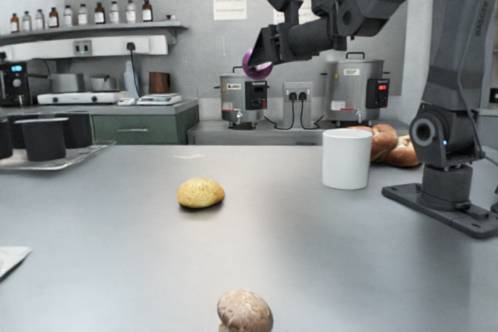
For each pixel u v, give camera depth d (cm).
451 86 46.8
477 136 49.6
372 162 80.9
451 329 29.3
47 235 47.5
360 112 210.2
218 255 41.9
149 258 41.6
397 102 249.0
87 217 53.3
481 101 174.2
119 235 47.4
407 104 248.9
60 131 79.7
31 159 77.7
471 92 48.3
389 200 58.2
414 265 39.3
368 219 51.1
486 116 175.3
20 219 52.6
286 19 75.9
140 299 34.2
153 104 208.0
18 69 214.0
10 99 219.6
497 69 235.3
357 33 62.9
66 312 32.3
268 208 55.4
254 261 40.5
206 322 31.0
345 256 41.4
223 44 245.9
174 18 242.3
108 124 206.7
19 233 48.0
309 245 43.9
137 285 36.5
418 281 36.4
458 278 36.6
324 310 32.3
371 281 36.6
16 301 33.4
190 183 56.4
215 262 40.4
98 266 40.0
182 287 36.0
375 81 207.3
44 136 76.7
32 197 61.8
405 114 250.8
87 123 91.1
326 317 31.4
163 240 45.8
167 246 44.2
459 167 50.9
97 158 88.0
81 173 75.6
